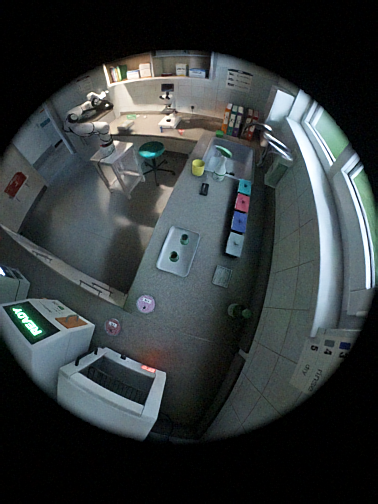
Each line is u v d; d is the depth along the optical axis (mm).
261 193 859
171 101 1101
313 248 351
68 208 1950
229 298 663
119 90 1184
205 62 711
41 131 1925
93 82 997
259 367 374
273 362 325
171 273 708
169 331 619
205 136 1070
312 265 338
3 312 266
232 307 582
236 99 1063
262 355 398
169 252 738
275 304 470
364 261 185
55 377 313
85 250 1716
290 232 513
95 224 1833
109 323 615
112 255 1689
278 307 443
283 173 620
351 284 215
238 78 802
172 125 1307
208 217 801
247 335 544
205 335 610
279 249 573
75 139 1700
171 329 625
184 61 739
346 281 249
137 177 2079
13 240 796
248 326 573
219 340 599
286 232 546
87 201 1970
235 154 1145
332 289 259
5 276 482
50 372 292
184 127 1367
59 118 1592
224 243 752
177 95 1208
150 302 650
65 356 394
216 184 879
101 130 1035
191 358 574
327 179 389
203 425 380
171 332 618
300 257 410
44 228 1854
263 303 556
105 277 1604
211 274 702
